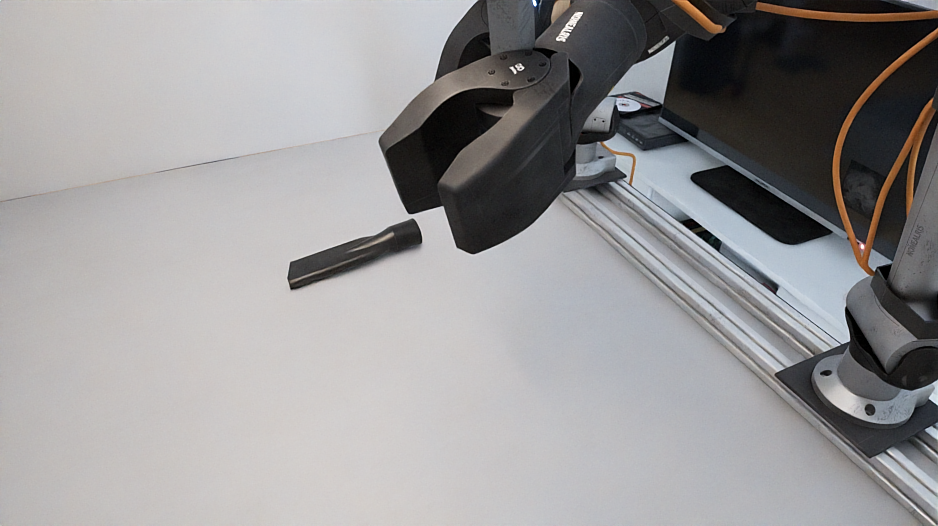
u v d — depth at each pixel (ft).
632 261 3.238
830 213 5.446
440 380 2.602
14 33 3.237
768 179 5.975
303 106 4.120
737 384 2.607
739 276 3.041
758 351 2.619
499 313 2.937
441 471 2.257
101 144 3.715
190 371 2.619
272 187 3.814
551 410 2.485
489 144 1.227
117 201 3.664
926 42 1.784
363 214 3.590
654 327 2.876
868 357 2.206
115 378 2.581
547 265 3.235
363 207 3.649
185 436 2.358
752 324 2.901
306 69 3.996
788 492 2.206
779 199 6.063
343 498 2.165
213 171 3.961
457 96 1.338
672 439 2.382
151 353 2.697
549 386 2.584
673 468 2.280
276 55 3.869
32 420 2.403
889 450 2.231
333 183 3.862
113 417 2.422
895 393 2.279
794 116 5.546
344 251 3.179
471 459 2.299
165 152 3.901
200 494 2.167
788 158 5.710
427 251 3.316
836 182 2.129
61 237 3.369
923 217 1.909
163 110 3.761
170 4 3.473
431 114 1.322
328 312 2.924
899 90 4.656
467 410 2.479
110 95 3.593
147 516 2.098
